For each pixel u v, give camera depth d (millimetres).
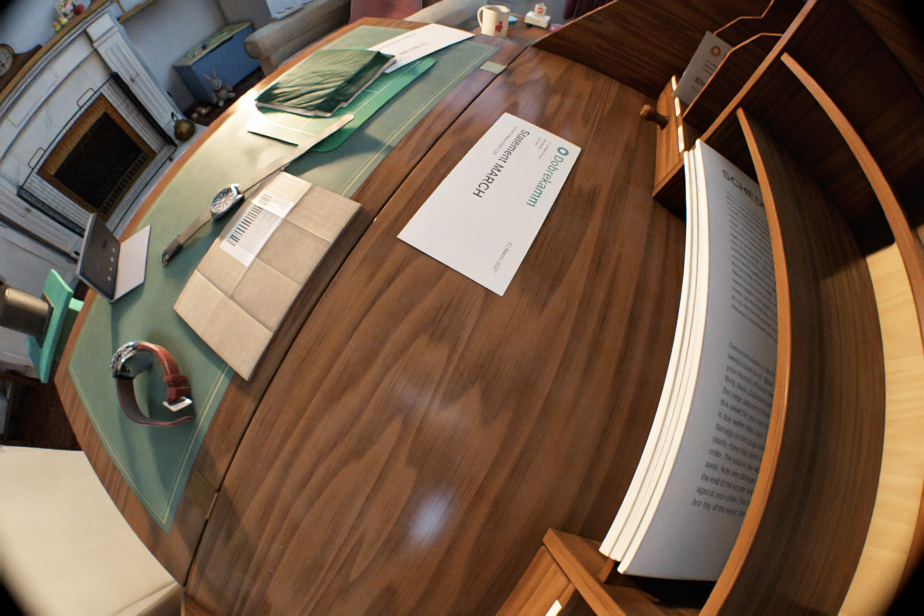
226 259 214
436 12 670
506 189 251
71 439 610
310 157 260
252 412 177
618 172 271
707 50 185
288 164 257
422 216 236
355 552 148
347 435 178
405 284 217
